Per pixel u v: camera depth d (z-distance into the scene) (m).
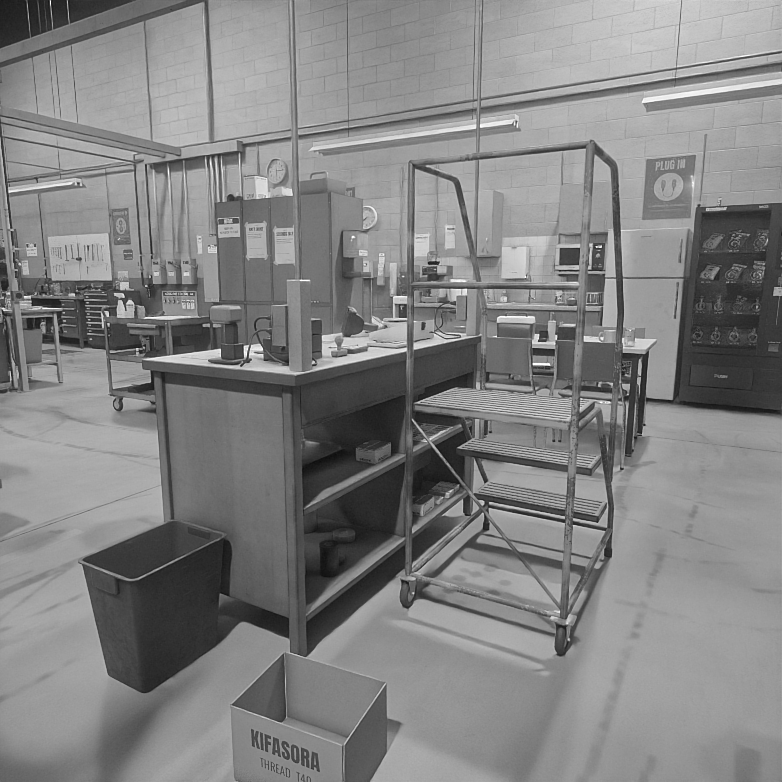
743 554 2.605
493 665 1.854
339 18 7.722
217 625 2.068
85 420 5.089
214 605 1.908
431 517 2.627
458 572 2.444
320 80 8.004
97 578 1.680
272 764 1.367
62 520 2.971
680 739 1.555
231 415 1.851
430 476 3.111
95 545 2.691
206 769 1.459
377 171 7.784
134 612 1.646
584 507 2.466
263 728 1.360
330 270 4.617
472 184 7.170
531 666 1.849
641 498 3.273
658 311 5.686
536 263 6.922
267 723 1.353
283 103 8.360
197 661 1.873
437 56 7.146
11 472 3.712
